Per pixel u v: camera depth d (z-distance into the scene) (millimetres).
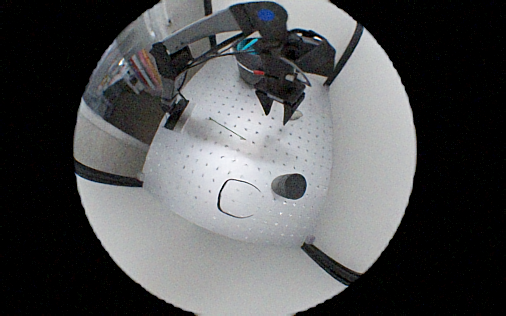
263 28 79
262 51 132
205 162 455
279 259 252
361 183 226
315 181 438
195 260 165
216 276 128
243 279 135
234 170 449
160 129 496
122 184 257
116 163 492
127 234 88
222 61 653
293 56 128
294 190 278
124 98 1575
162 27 275
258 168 459
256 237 372
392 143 95
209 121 506
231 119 509
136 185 357
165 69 168
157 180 424
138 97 1501
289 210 405
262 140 484
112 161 439
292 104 204
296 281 112
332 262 134
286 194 272
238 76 596
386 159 122
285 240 364
